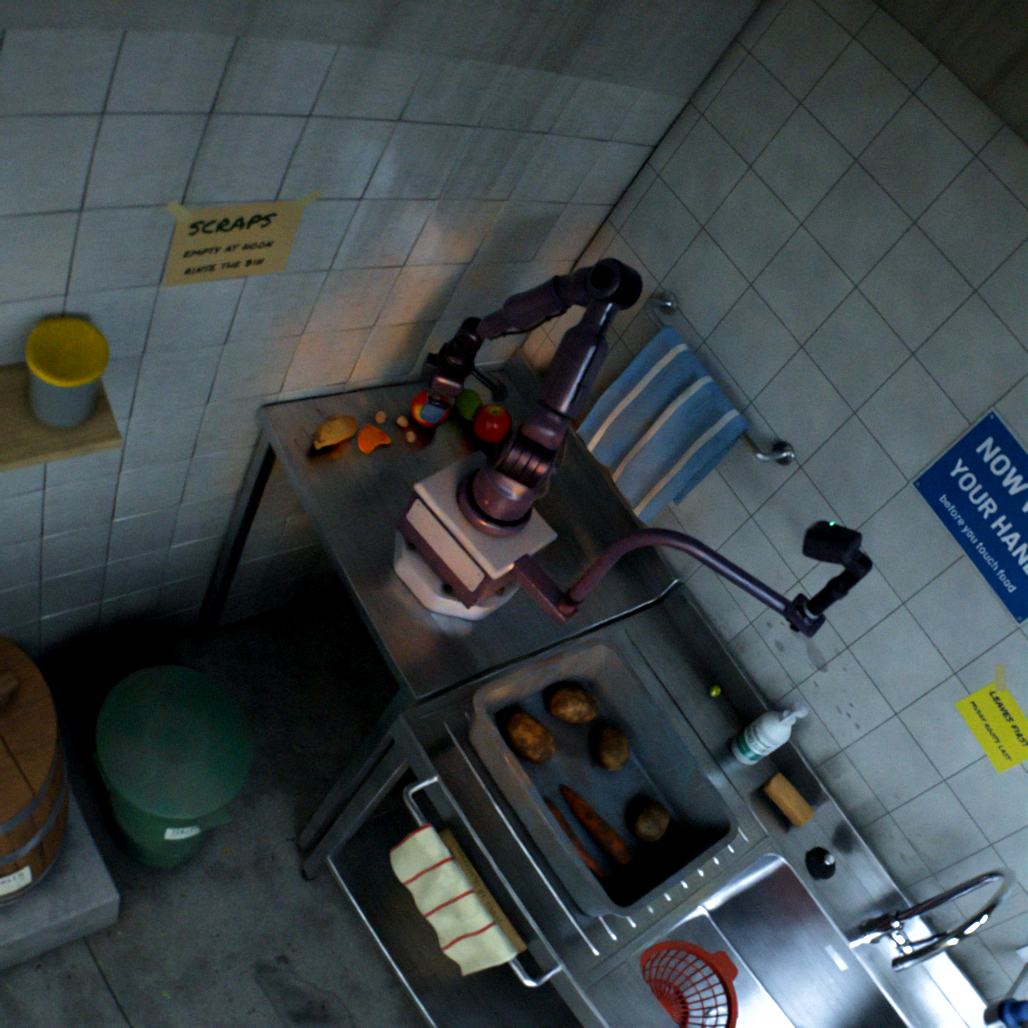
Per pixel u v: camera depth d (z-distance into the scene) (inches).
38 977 55.61
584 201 68.15
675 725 68.23
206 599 80.37
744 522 69.20
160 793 56.96
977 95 52.20
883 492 61.70
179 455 61.15
